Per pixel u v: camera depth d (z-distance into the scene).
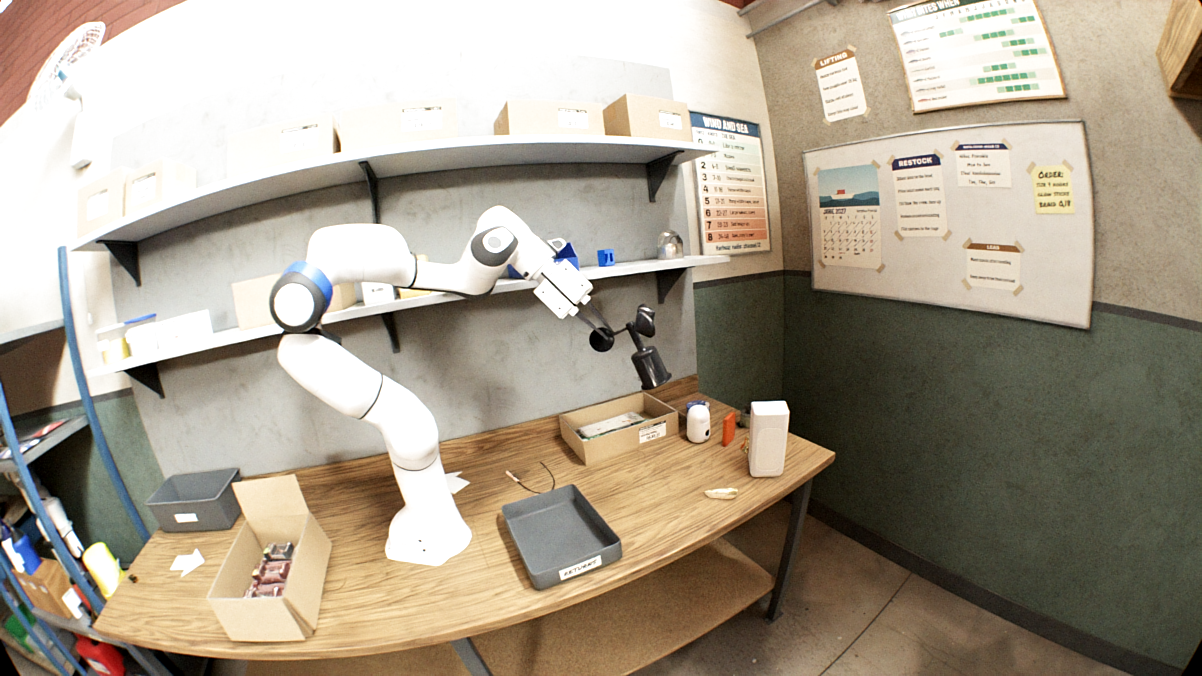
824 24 1.123
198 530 0.606
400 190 0.986
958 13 0.603
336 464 0.986
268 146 0.627
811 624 1.063
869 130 1.137
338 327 0.961
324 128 0.690
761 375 1.758
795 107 1.422
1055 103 0.434
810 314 1.623
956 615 0.777
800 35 1.251
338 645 0.431
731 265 1.572
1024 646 0.429
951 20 0.642
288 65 0.746
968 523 0.895
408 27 0.894
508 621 0.567
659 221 1.374
